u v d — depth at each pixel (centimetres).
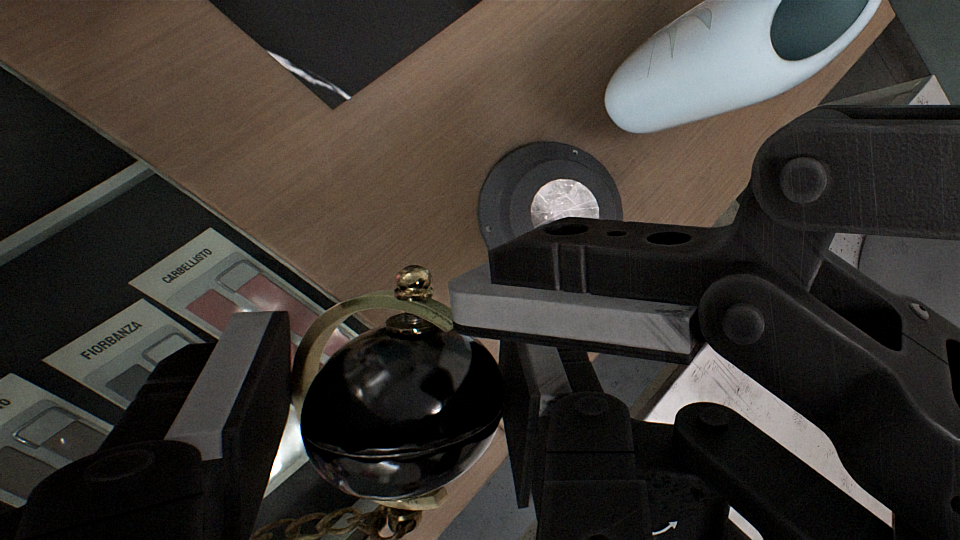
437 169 41.7
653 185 49.9
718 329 7.8
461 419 11.1
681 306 8.3
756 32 30.5
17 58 32.8
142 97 34.8
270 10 37.1
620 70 43.4
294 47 37.6
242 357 10.1
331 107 38.5
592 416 9.6
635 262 8.4
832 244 72.5
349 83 39.0
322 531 12.7
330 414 10.6
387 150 40.2
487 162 43.3
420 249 41.3
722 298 7.6
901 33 187.5
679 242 9.3
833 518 8.7
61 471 7.7
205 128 35.9
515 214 41.9
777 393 7.8
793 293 7.5
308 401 11.0
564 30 45.9
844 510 8.8
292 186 37.8
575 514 7.3
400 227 40.6
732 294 7.6
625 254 8.4
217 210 36.3
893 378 7.2
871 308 9.2
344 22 38.8
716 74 32.6
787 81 31.9
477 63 42.8
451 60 42.0
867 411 7.4
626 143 48.6
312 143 38.3
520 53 44.3
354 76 39.1
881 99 85.7
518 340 8.8
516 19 44.1
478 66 42.9
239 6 36.5
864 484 7.3
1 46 32.6
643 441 10.2
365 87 39.6
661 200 50.3
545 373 10.9
